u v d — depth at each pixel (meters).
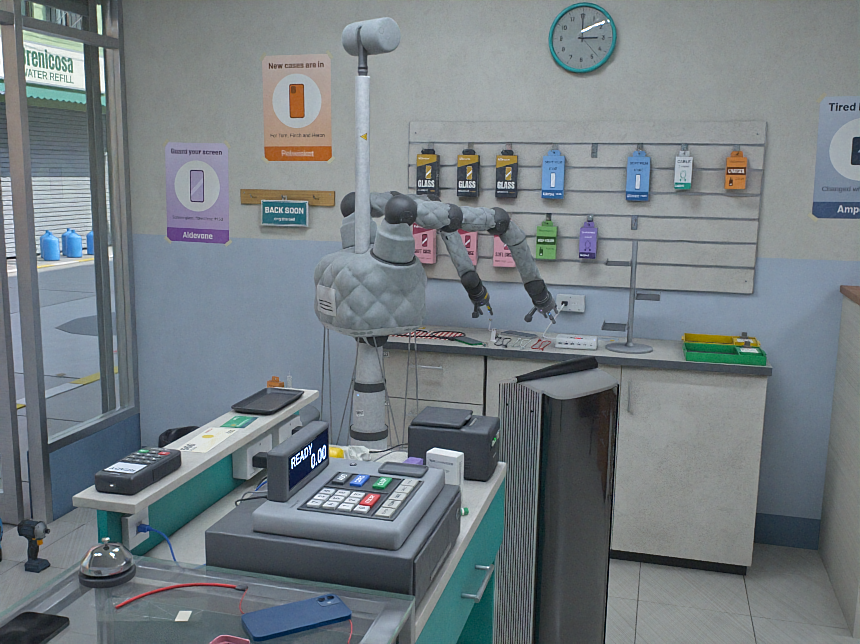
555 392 2.311
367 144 3.101
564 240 3.815
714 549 3.460
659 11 3.580
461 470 1.806
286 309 4.241
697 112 3.605
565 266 3.832
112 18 4.183
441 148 3.892
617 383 2.465
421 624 1.370
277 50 4.038
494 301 3.962
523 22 3.729
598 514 2.485
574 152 3.743
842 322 3.552
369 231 3.172
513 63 3.768
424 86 3.886
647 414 3.443
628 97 3.666
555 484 2.344
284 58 4.035
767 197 3.587
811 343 3.635
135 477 1.470
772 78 3.510
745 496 3.395
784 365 3.677
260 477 1.963
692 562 3.563
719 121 3.588
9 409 3.792
